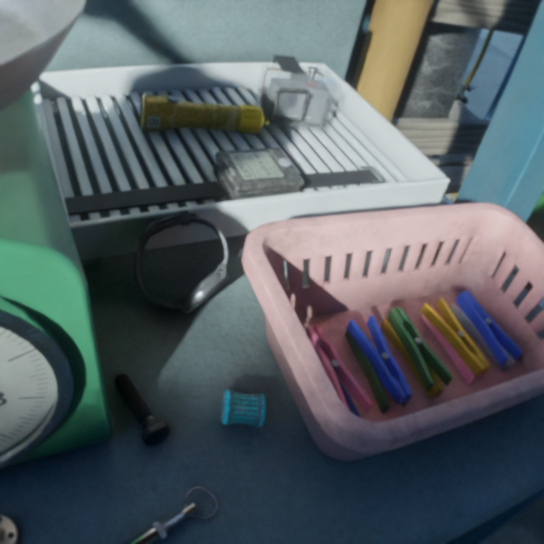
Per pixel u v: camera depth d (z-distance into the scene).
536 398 0.402
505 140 0.562
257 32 0.632
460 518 0.319
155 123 0.518
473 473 0.344
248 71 0.639
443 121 1.231
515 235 0.433
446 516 0.318
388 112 0.896
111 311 0.390
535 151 0.530
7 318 0.200
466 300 0.435
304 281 0.451
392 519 0.312
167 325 0.391
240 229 0.447
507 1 1.034
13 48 0.215
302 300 0.406
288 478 0.322
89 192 0.450
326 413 0.270
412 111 1.241
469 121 1.268
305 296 0.406
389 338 0.414
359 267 0.413
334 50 0.692
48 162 0.258
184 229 0.421
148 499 0.295
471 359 0.390
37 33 0.228
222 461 0.322
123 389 0.335
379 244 0.408
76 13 0.194
